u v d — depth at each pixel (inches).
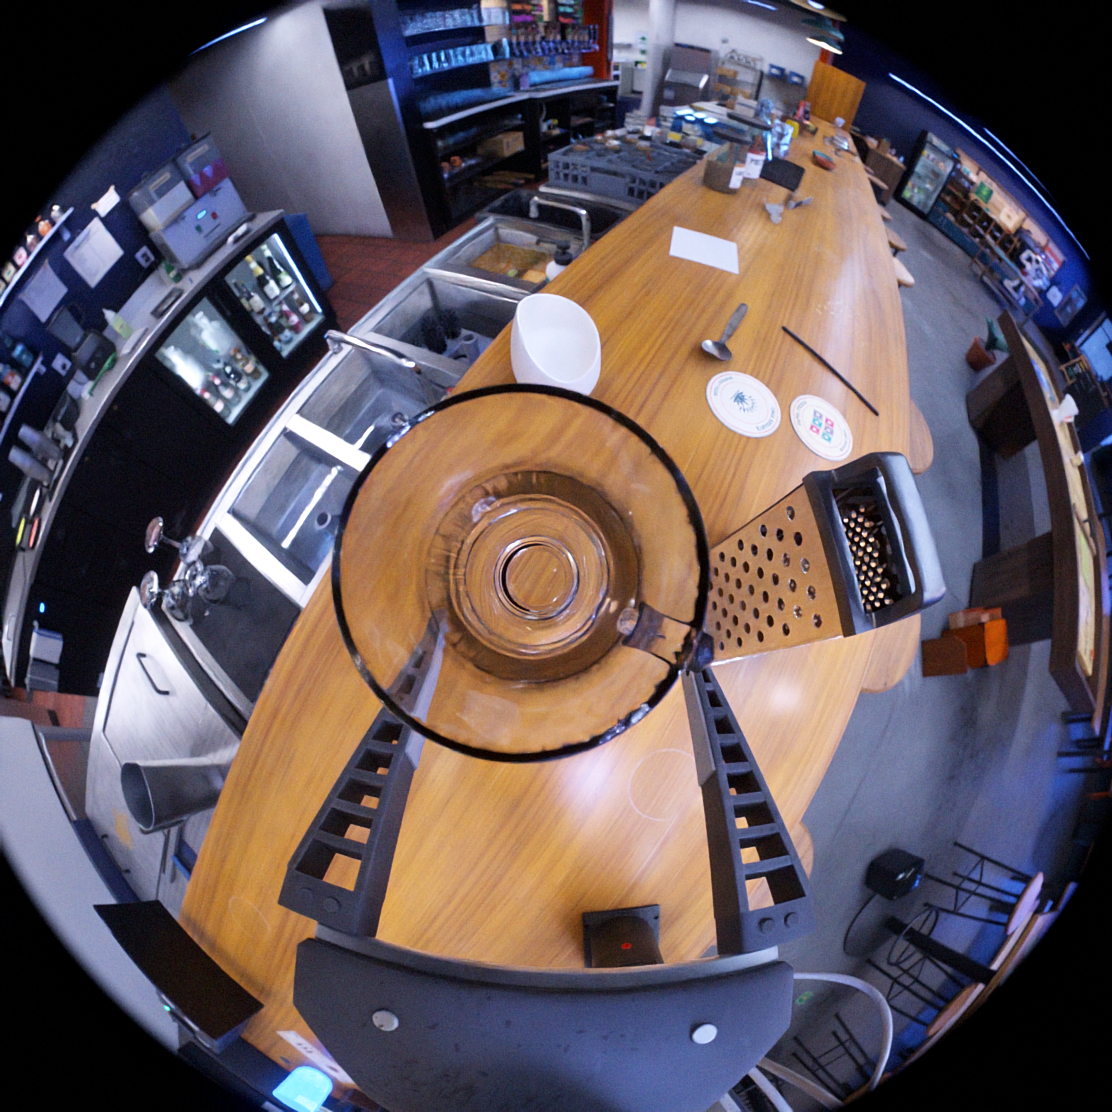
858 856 42.86
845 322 19.14
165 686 23.12
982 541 56.93
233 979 8.30
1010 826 35.27
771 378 17.55
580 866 12.15
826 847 44.38
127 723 21.97
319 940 2.24
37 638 25.91
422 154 58.53
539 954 10.94
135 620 24.43
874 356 18.34
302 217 57.73
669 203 23.02
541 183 93.56
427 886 11.94
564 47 49.88
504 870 12.17
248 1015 6.15
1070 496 25.49
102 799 18.73
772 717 13.36
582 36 47.45
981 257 101.88
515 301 36.01
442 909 11.63
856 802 46.09
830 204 25.88
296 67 24.00
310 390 33.44
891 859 38.72
